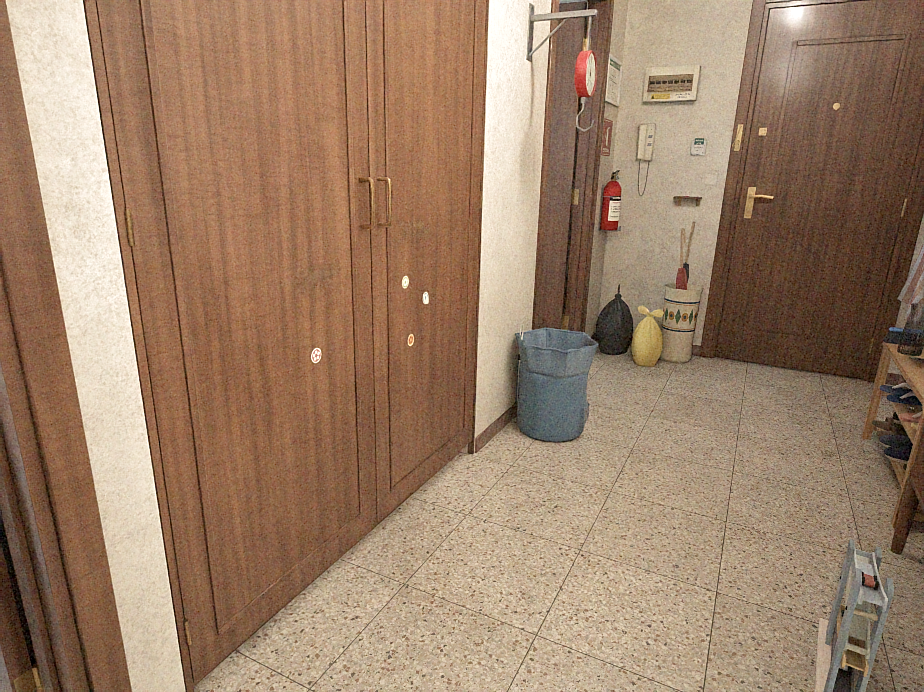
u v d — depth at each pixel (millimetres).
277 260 1277
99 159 907
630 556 1811
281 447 1381
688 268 3676
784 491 2209
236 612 1332
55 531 931
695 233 3664
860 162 3191
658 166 3664
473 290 2195
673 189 3658
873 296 3318
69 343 909
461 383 2228
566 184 3440
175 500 1134
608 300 4024
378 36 1466
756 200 3463
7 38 765
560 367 2431
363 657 1413
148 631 1124
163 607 1147
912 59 2987
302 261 1347
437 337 1996
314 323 1418
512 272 2515
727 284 3650
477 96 1985
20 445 865
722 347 3758
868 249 3273
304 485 1480
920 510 1947
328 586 1649
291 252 1311
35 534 914
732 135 3429
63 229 876
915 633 1532
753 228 3507
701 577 1725
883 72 3051
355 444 1655
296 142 1273
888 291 3280
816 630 1534
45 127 833
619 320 3717
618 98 3595
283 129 1234
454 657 1420
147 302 1017
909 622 1570
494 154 2173
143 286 1006
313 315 1410
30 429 874
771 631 1526
